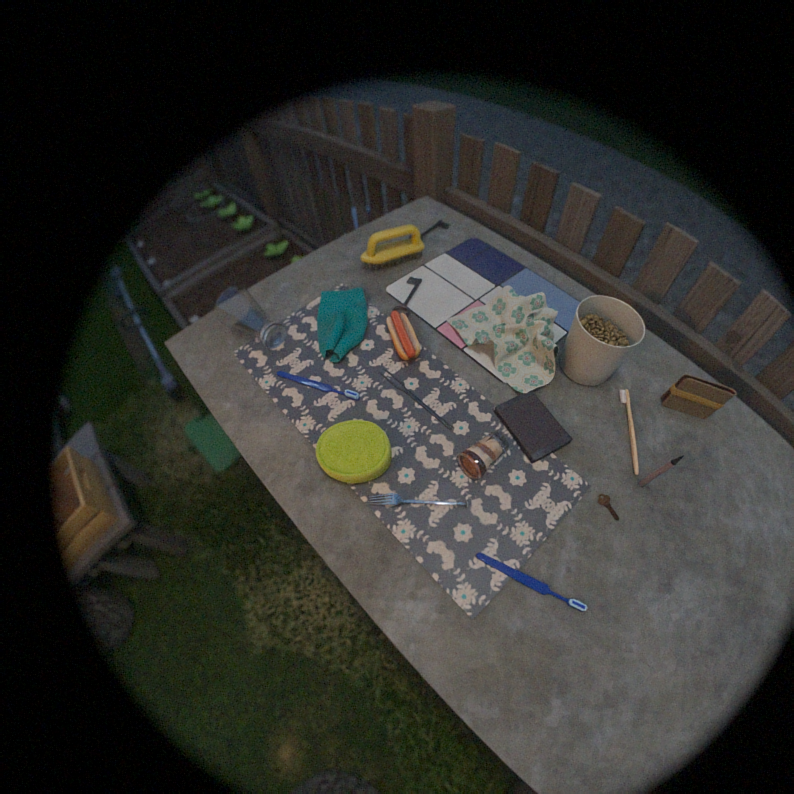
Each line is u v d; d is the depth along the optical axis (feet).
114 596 4.244
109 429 5.628
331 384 2.220
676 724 1.451
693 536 1.854
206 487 5.408
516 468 2.001
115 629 4.028
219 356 2.321
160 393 5.962
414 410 2.151
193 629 4.511
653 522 1.887
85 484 3.343
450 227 2.978
